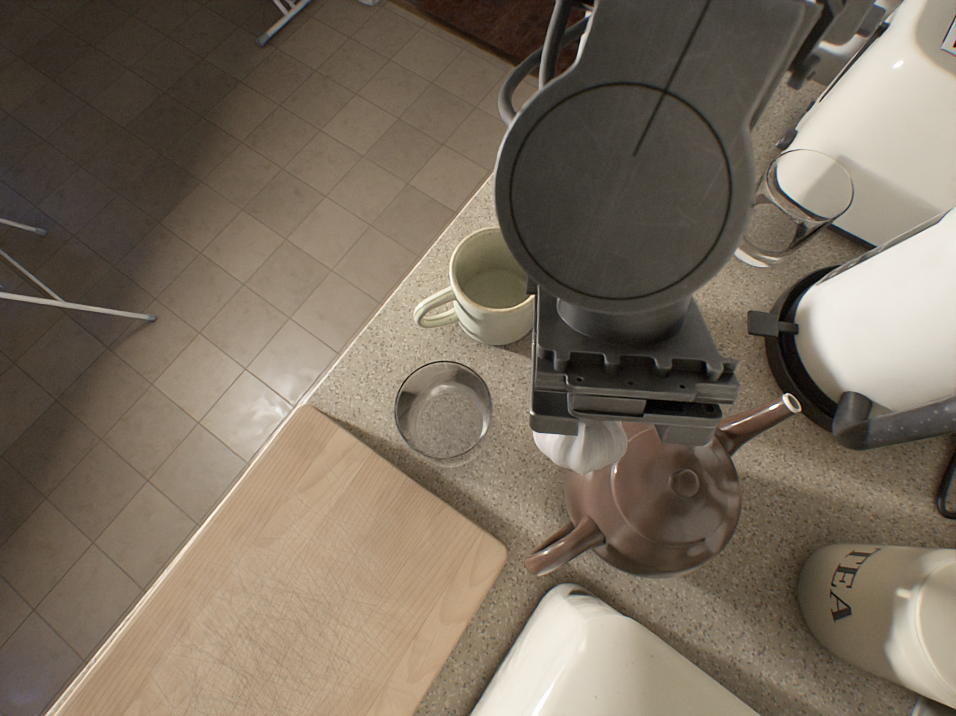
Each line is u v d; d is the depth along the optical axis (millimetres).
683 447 364
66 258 1610
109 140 1757
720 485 358
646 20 89
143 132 1765
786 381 491
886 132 442
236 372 1477
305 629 425
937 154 431
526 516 471
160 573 1306
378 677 413
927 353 368
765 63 86
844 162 486
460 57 1847
